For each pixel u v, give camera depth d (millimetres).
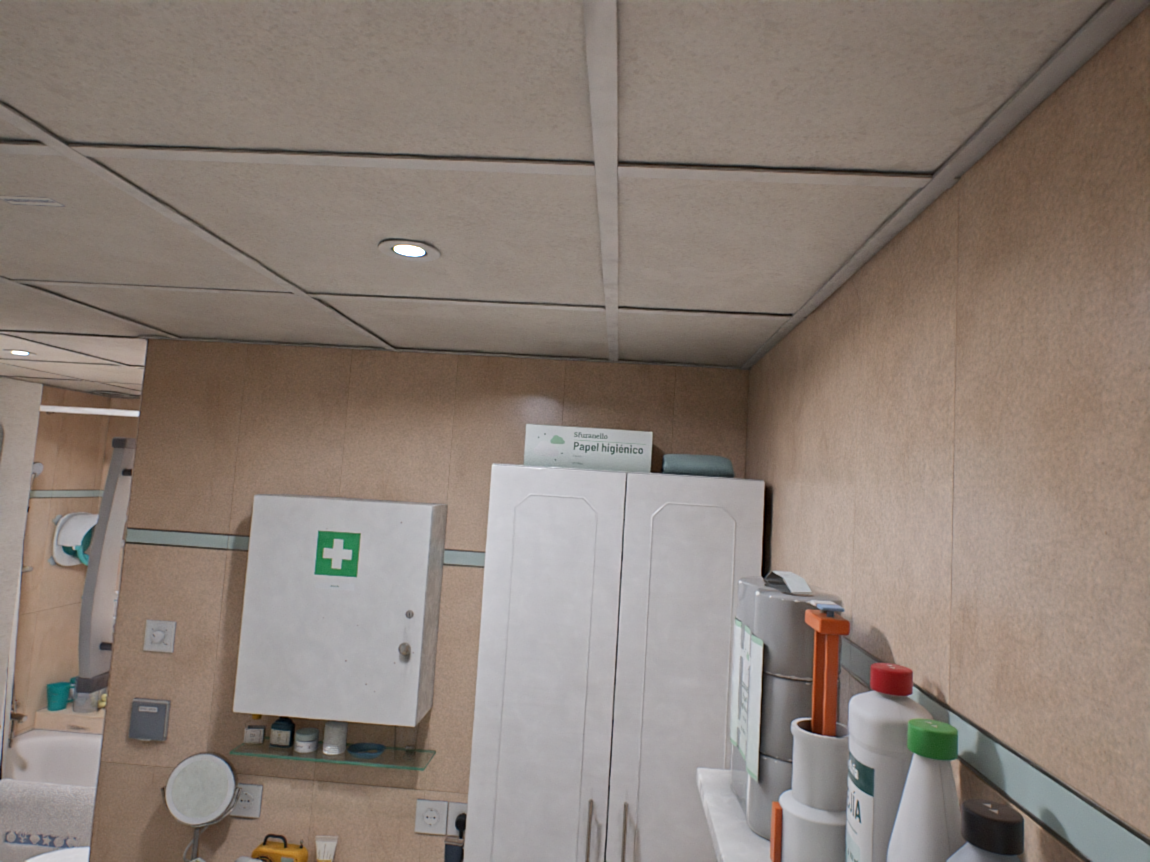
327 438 1998
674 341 1675
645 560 1548
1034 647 571
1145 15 485
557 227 975
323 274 1283
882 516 914
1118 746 471
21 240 1183
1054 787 535
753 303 1303
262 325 1789
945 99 616
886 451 913
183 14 561
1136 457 470
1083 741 506
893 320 915
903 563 839
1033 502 584
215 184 899
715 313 1369
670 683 1523
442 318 1591
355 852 1898
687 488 1557
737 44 558
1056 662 542
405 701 1758
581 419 1966
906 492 842
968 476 695
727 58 577
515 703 1536
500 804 1520
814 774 753
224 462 2008
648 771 1510
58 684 3876
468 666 1924
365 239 1075
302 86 656
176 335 2009
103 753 1955
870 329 999
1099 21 496
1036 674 566
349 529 1802
